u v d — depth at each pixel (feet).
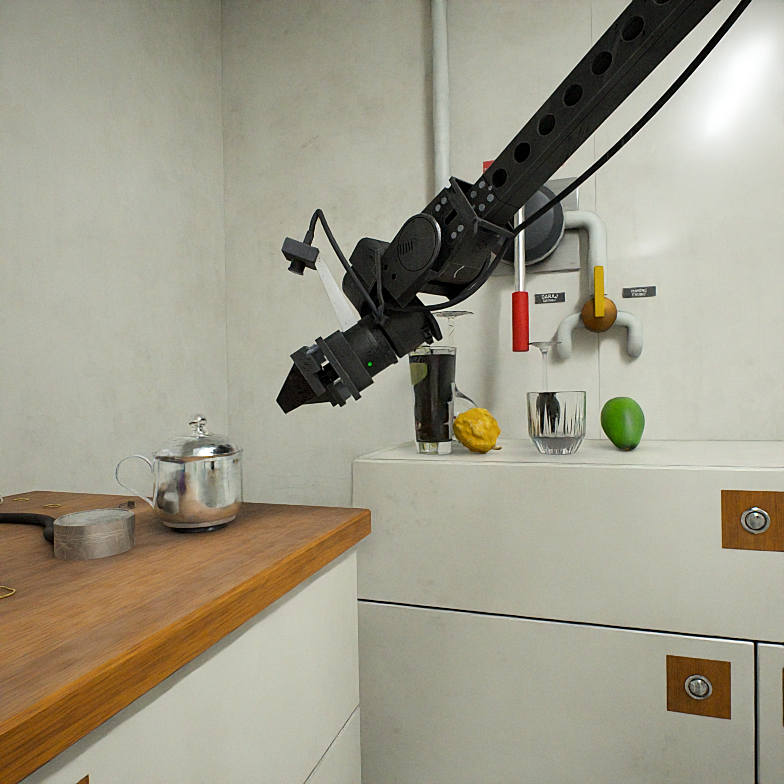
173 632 1.054
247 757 1.342
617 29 1.270
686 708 2.116
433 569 2.434
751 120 3.033
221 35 4.122
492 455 2.598
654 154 3.192
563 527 2.257
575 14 3.320
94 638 1.003
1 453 2.486
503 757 2.345
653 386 3.208
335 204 3.837
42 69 2.706
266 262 4.017
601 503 2.209
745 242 3.050
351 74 3.789
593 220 3.170
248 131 4.053
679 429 3.167
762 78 3.013
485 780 2.370
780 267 2.998
